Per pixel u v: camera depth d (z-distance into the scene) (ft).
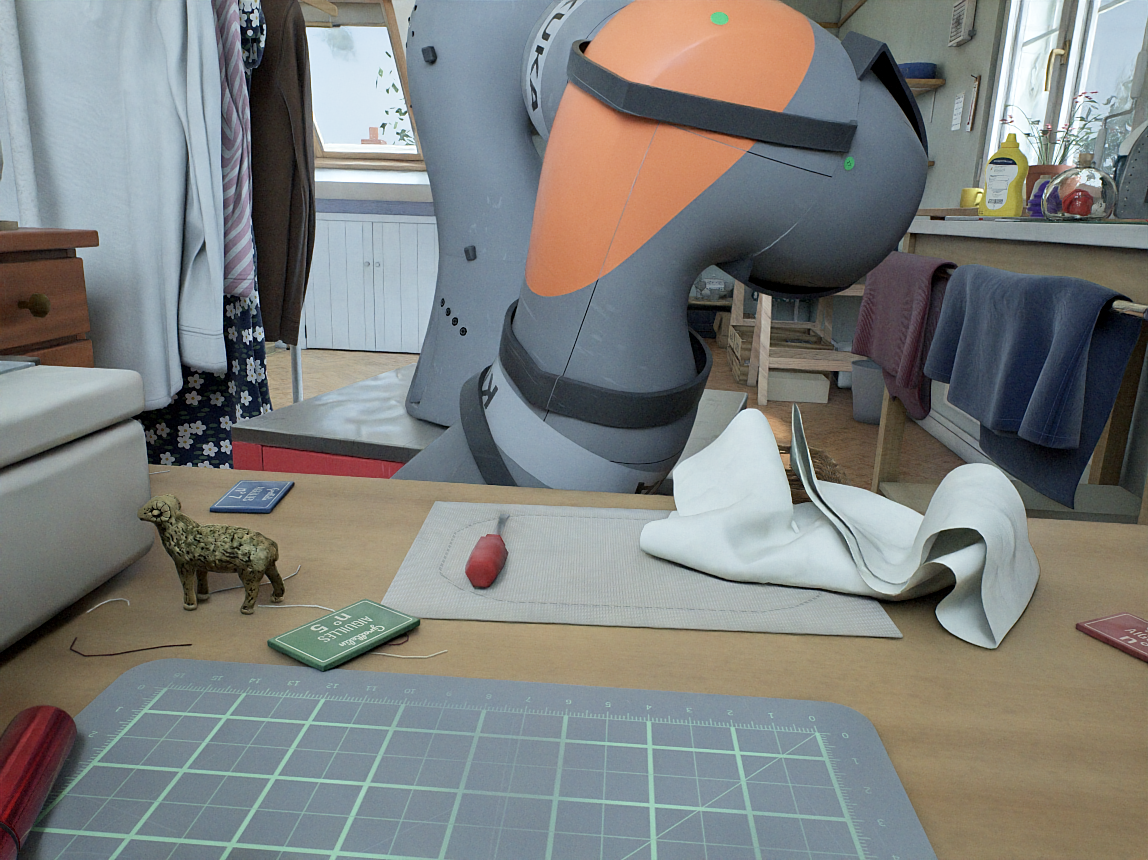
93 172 4.083
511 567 1.215
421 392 2.829
